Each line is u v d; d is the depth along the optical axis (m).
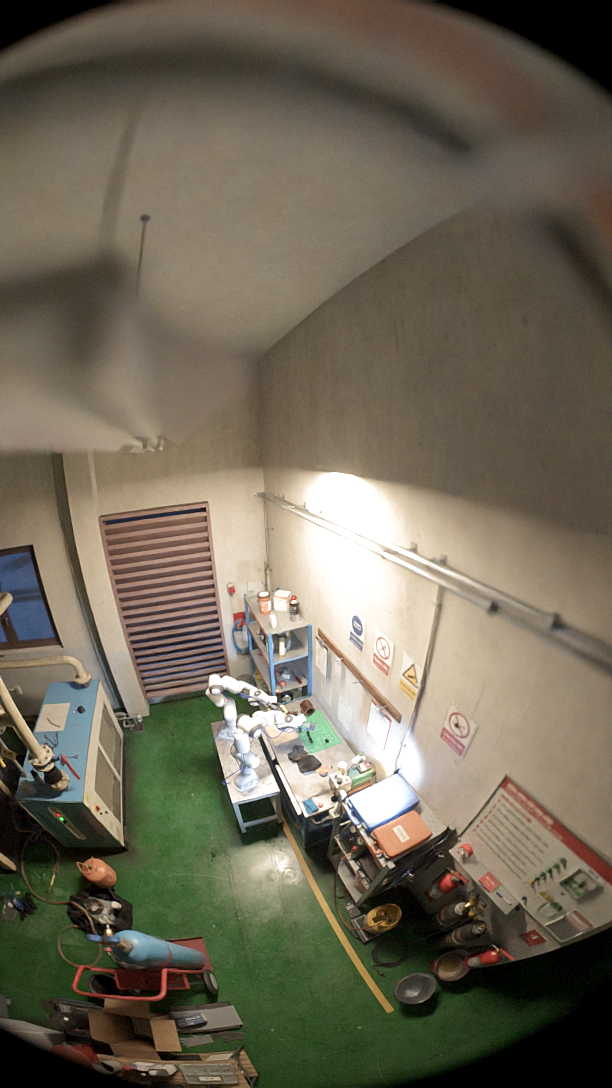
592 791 0.487
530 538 0.861
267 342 2.666
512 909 0.532
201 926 1.200
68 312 0.121
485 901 0.725
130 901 1.314
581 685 0.649
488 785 0.976
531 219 0.071
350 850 1.479
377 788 1.499
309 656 2.933
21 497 2.791
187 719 3.666
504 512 0.956
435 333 1.064
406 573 1.547
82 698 2.619
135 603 3.375
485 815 0.932
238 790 2.050
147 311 0.150
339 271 1.360
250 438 3.505
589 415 0.576
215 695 2.469
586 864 0.339
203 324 2.083
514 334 0.734
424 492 1.349
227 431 3.402
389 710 1.749
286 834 2.144
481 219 0.618
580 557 0.680
